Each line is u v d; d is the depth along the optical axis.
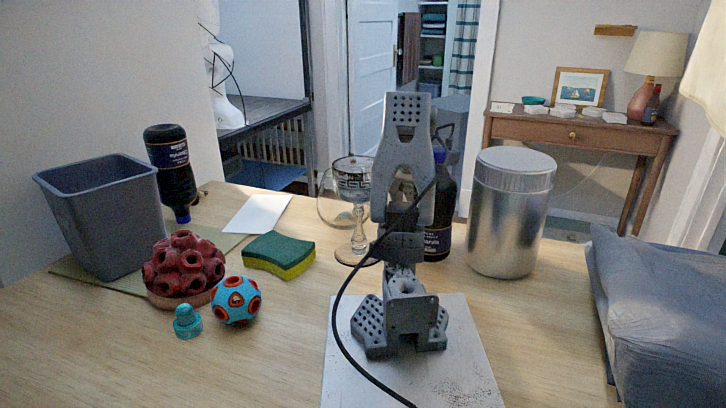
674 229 1.637
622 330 0.350
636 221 1.995
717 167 1.424
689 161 1.644
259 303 0.458
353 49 2.597
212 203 0.754
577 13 1.977
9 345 0.426
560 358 0.423
